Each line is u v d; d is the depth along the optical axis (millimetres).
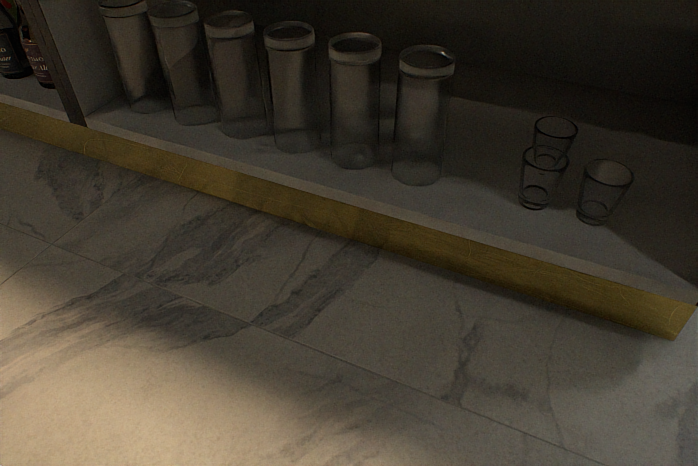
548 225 584
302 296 665
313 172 661
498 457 512
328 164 673
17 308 655
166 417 546
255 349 607
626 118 750
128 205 802
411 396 561
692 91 768
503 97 798
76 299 665
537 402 554
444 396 560
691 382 570
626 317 617
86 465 510
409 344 610
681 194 622
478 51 867
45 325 635
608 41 774
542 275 632
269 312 646
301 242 738
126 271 700
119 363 594
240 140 717
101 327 632
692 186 633
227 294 668
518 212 600
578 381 572
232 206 798
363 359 595
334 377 579
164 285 681
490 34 841
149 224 769
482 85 827
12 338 621
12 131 956
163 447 522
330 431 533
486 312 643
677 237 567
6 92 824
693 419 539
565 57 814
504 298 659
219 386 572
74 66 728
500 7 809
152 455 516
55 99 806
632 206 606
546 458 511
